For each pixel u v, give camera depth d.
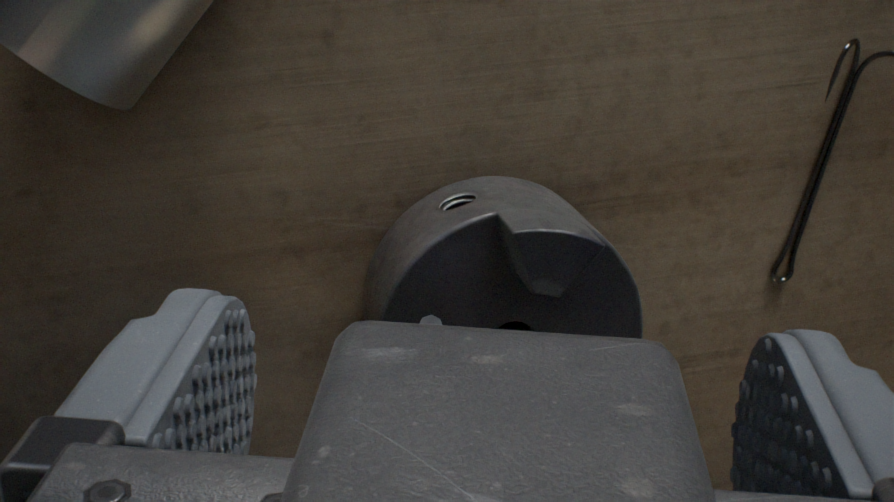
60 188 0.193
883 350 0.242
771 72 0.213
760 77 0.213
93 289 0.201
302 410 0.218
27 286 0.198
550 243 0.176
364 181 0.204
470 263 0.187
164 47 0.163
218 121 0.195
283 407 0.217
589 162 0.212
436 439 0.076
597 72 0.206
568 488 0.071
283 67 0.194
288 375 0.215
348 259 0.209
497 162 0.208
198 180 0.198
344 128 0.200
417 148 0.204
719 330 0.231
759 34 0.209
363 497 0.069
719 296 0.228
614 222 0.217
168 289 0.204
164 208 0.198
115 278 0.201
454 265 0.186
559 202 0.199
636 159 0.214
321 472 0.072
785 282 0.230
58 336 0.203
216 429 0.156
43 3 0.149
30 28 0.149
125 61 0.158
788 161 0.220
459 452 0.074
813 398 0.139
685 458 0.075
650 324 0.227
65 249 0.197
